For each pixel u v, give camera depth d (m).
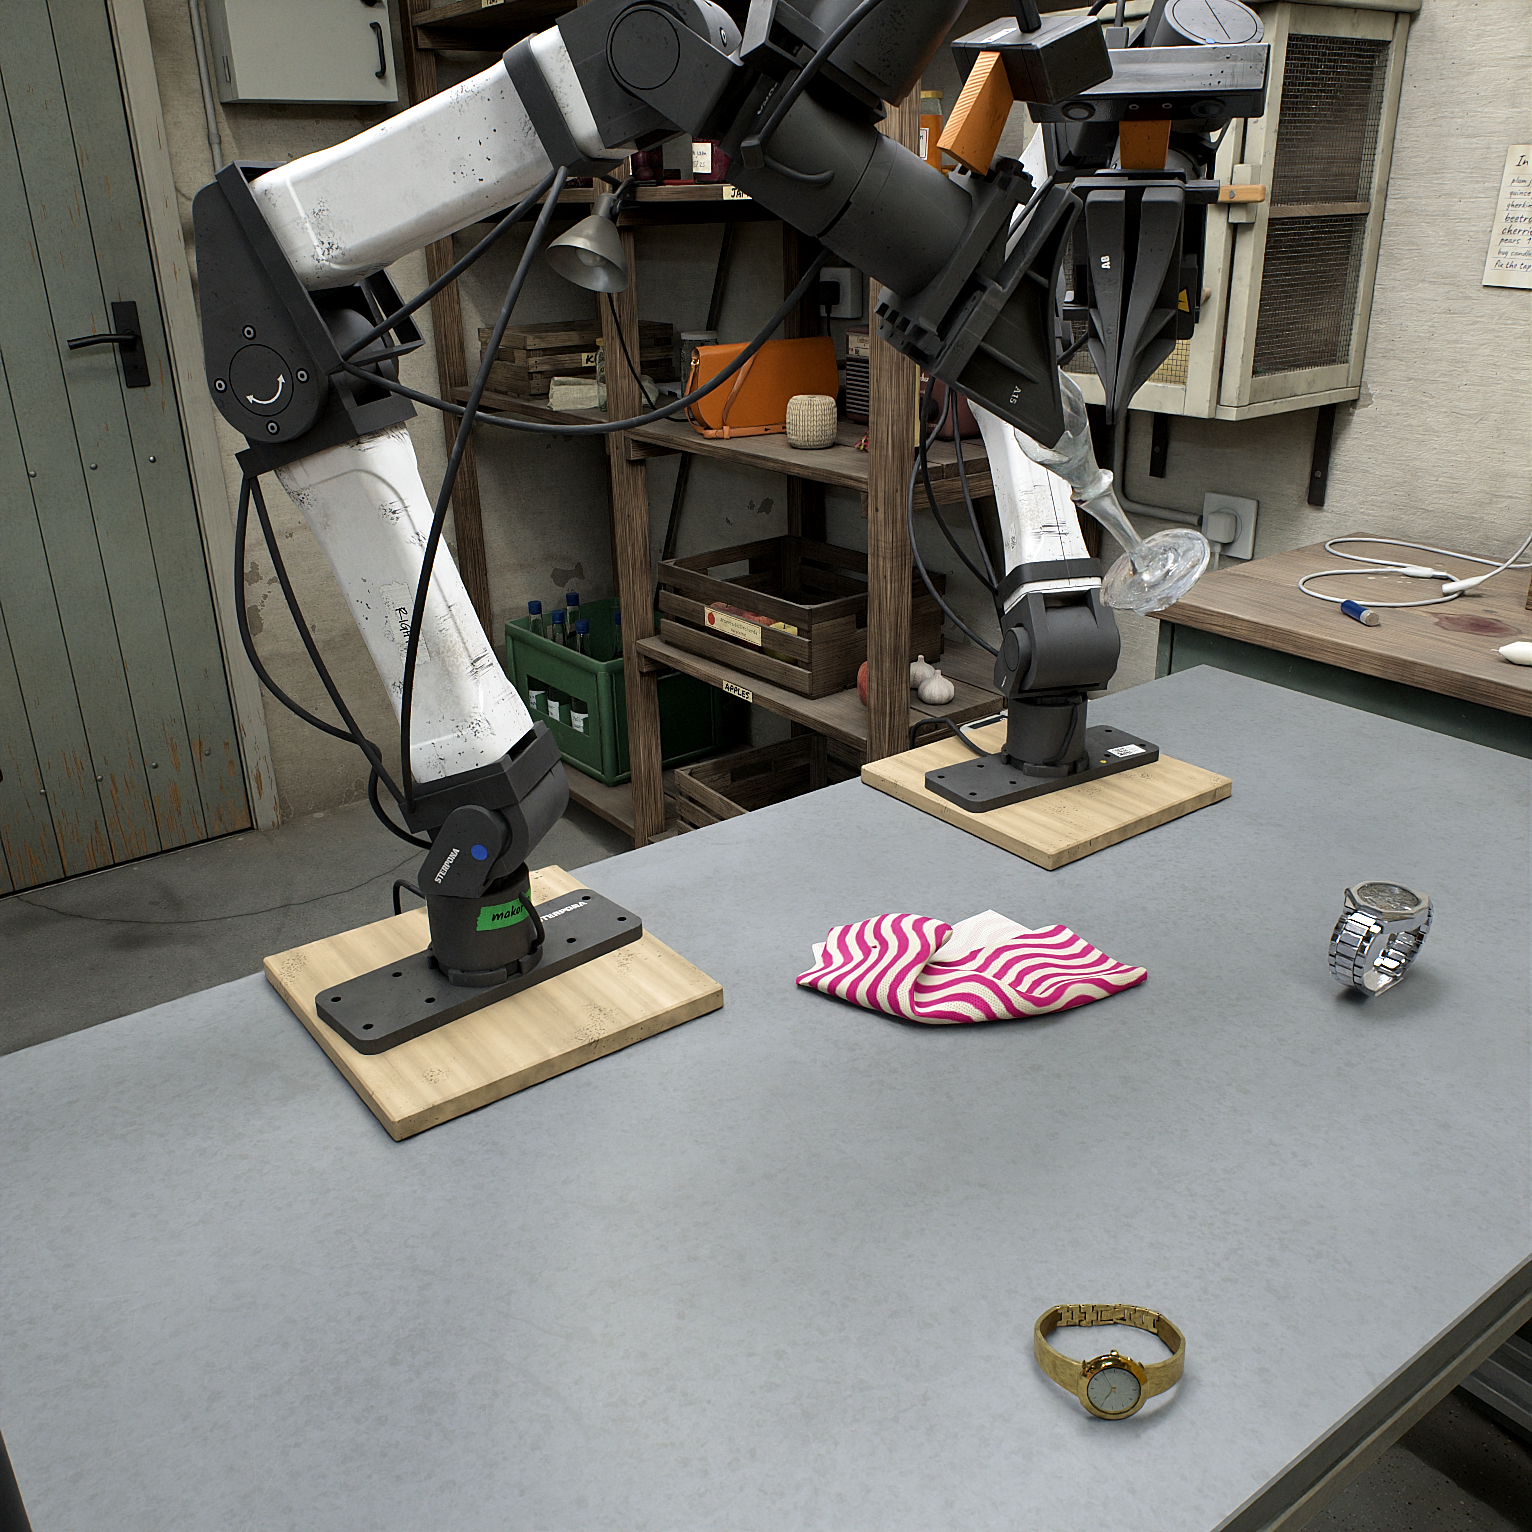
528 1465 0.546
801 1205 0.682
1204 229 0.782
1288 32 1.480
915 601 2.254
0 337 2.421
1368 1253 0.643
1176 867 1.008
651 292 2.973
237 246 0.677
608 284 2.087
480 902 0.813
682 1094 0.768
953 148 0.648
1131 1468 0.539
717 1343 0.602
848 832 1.075
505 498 3.089
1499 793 1.114
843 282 2.430
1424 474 1.715
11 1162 0.727
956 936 0.920
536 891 0.962
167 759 2.807
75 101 2.386
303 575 2.866
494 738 0.775
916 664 2.198
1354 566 1.618
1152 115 0.753
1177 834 1.058
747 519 2.890
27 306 2.431
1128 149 0.774
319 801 3.033
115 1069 0.803
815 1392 0.576
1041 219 0.640
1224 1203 0.677
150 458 2.622
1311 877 0.989
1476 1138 0.718
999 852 1.037
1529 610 1.440
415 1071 0.768
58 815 2.711
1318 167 1.714
